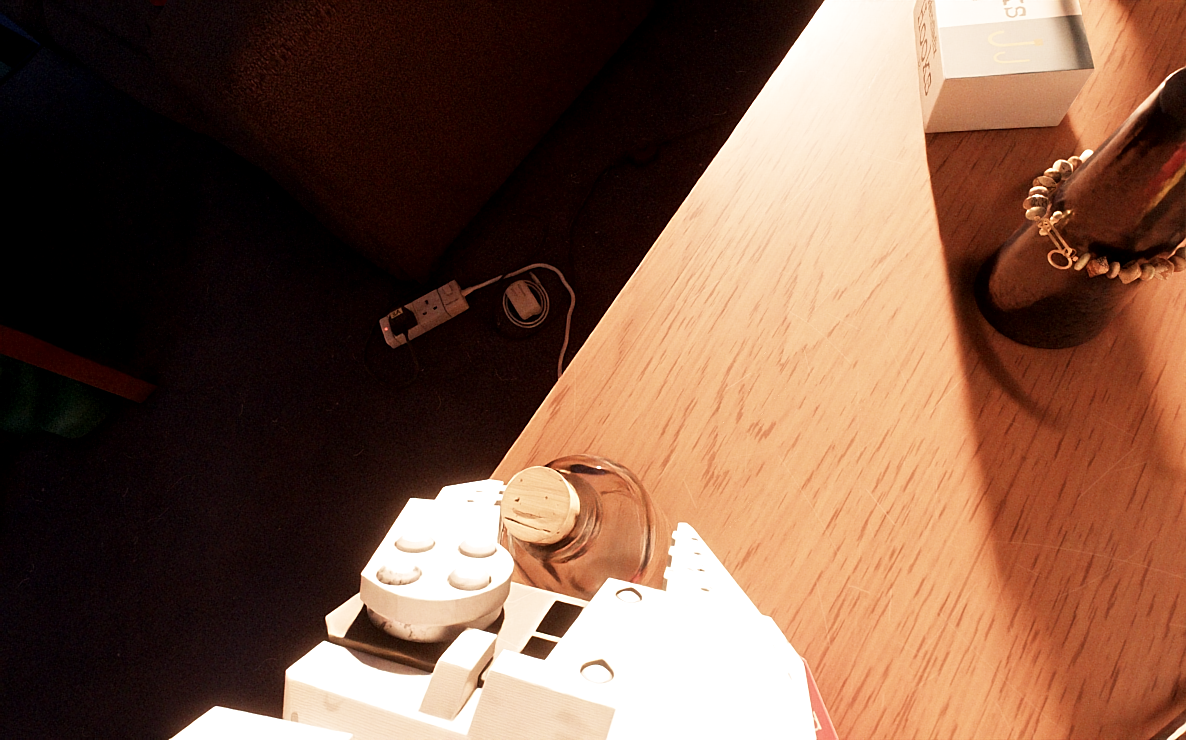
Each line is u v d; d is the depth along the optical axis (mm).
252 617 976
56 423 1148
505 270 1146
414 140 963
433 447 1028
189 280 1329
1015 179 232
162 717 942
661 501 212
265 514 1048
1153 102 137
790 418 214
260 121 773
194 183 1463
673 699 69
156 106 1005
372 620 82
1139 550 176
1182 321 198
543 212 1183
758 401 219
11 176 1653
